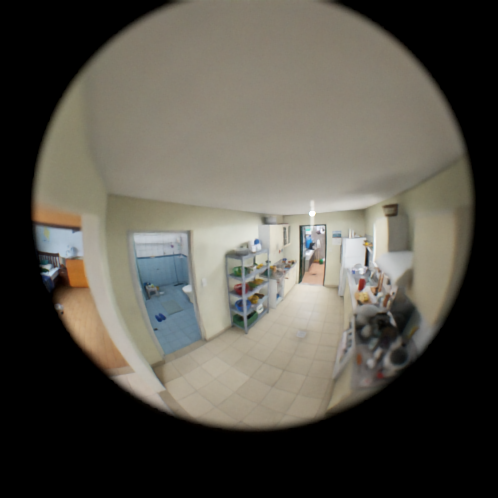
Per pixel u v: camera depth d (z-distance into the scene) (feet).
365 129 0.848
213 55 0.362
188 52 0.301
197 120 0.907
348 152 1.343
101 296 1.173
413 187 2.123
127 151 1.047
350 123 0.839
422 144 0.584
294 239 13.405
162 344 3.352
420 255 1.113
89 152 0.656
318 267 16.788
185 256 12.487
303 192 3.643
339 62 0.325
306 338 4.656
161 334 4.089
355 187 2.923
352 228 10.098
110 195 2.602
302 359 3.174
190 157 1.537
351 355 1.576
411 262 1.573
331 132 1.037
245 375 2.509
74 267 3.212
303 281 12.934
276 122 0.998
